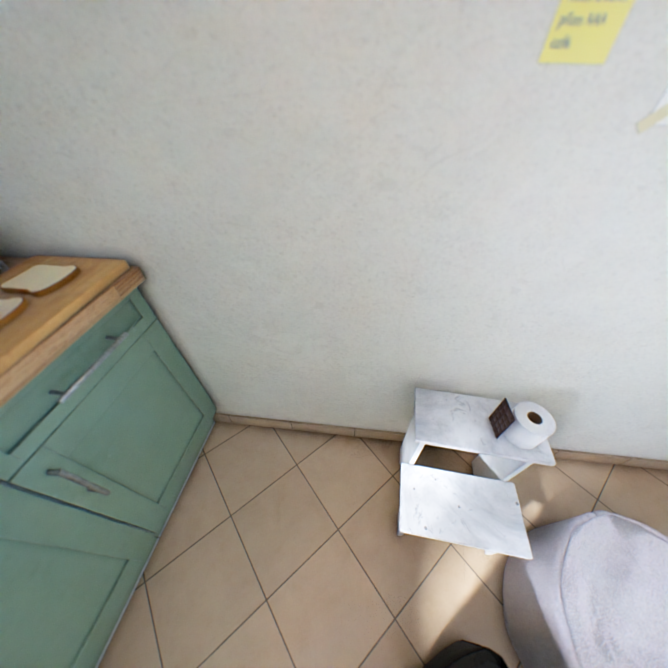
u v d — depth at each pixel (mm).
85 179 567
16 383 473
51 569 600
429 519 868
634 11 344
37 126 506
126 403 758
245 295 751
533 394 941
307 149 488
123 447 760
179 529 1038
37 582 574
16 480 517
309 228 594
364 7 364
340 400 1103
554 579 735
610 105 407
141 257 695
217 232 623
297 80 423
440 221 554
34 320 520
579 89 398
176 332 898
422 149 470
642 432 1042
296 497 1122
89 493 664
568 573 738
